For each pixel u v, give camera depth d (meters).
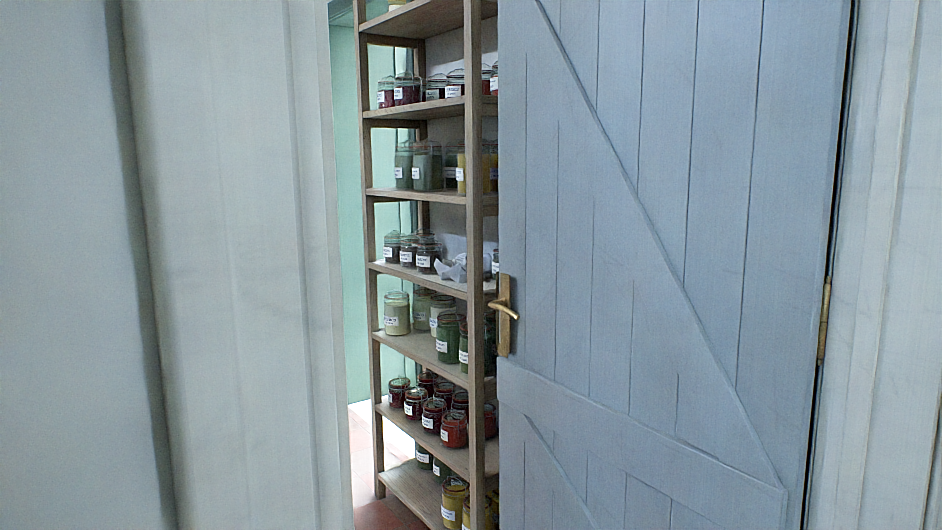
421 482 2.398
